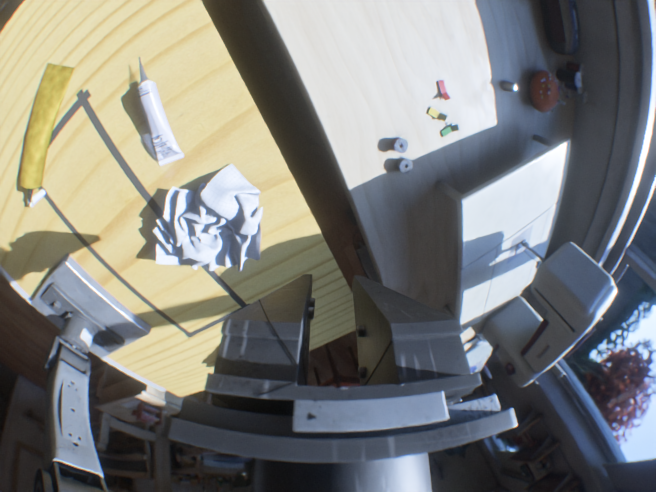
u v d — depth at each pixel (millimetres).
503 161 355
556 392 795
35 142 130
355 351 2136
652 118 135
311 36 192
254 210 306
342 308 490
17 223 179
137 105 191
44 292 243
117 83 166
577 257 272
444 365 64
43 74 104
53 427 97
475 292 432
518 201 312
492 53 231
